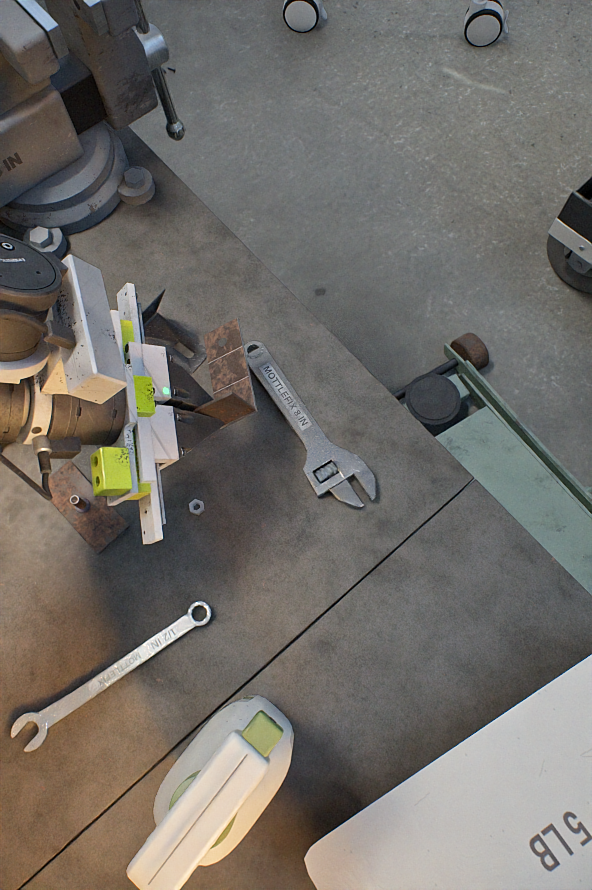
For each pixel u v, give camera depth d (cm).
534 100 182.3
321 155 176.8
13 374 37.5
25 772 53.2
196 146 178.2
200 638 56.5
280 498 60.6
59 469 61.2
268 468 61.6
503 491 133.0
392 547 59.0
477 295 161.8
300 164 175.8
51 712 54.2
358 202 171.5
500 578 58.0
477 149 176.9
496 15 179.7
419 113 181.2
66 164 67.2
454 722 54.1
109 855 51.2
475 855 43.1
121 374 37.6
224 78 186.2
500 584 57.8
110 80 64.6
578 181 172.9
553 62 186.8
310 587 57.9
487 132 178.8
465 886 42.2
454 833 44.5
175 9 195.2
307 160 176.3
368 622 56.8
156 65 69.2
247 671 55.6
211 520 60.0
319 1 185.9
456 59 187.6
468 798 45.9
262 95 184.0
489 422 140.8
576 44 188.9
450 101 182.5
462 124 179.8
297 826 51.7
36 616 57.3
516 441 138.0
